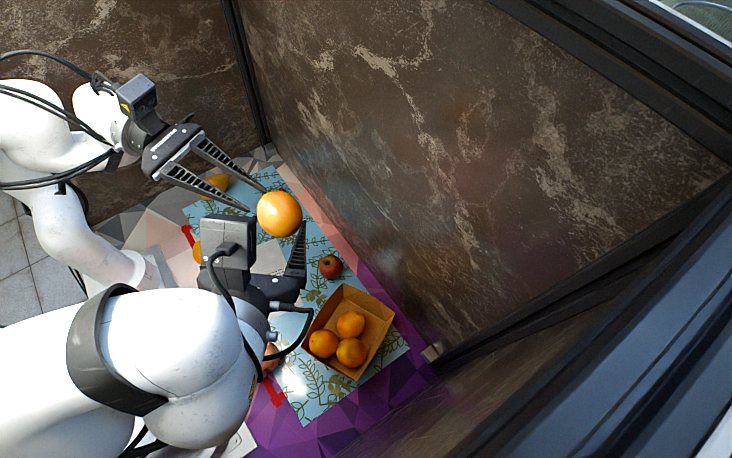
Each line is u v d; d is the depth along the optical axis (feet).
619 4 0.525
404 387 2.346
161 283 2.608
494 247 1.251
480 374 1.176
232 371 0.710
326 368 2.390
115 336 0.588
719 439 0.234
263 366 2.170
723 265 0.303
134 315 0.628
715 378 0.255
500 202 1.104
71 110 2.106
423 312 2.210
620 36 0.530
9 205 6.257
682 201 0.653
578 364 0.278
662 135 0.626
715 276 0.297
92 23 1.829
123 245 2.805
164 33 2.091
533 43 0.745
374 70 1.305
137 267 2.410
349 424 2.231
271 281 1.094
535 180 0.941
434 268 1.754
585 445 0.252
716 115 0.492
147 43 2.077
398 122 1.354
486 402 0.784
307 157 2.583
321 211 3.004
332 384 2.341
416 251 1.831
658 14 0.517
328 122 1.924
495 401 0.739
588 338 0.332
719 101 0.466
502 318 1.393
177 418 0.666
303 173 2.906
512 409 0.302
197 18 2.136
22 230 6.008
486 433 0.292
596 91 0.687
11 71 1.766
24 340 0.568
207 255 0.878
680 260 0.327
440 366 2.257
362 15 1.189
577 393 0.249
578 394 0.249
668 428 0.238
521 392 0.320
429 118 1.184
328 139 2.054
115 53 2.013
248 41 2.341
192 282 2.667
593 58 0.582
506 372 0.921
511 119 0.903
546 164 0.884
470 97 0.982
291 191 3.093
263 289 1.059
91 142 1.522
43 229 1.770
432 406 1.269
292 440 2.179
